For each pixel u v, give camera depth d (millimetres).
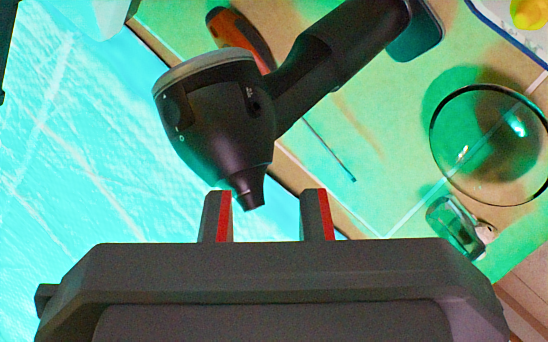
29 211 800
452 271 189
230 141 327
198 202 644
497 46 442
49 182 758
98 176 705
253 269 193
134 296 185
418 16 453
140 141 651
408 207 532
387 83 496
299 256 198
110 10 524
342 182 554
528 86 442
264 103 336
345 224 571
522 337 1571
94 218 741
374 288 184
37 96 699
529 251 492
